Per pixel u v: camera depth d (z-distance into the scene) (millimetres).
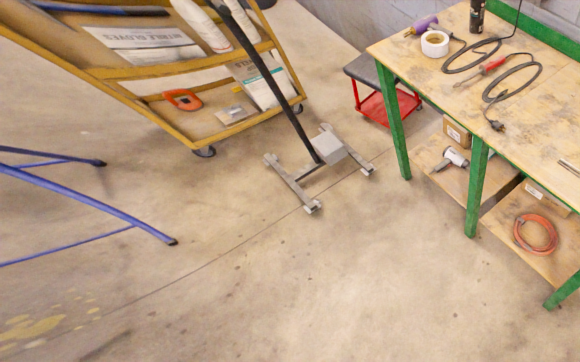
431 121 2346
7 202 1898
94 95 2274
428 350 1557
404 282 1723
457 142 1989
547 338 1607
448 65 1271
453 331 1606
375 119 2210
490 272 1771
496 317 1649
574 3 1198
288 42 2741
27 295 1685
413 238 1858
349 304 1653
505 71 1266
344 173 2075
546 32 1333
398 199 1991
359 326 1601
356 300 1665
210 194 1955
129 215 1707
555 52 1343
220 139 2003
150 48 1663
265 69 1423
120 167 2023
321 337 1568
